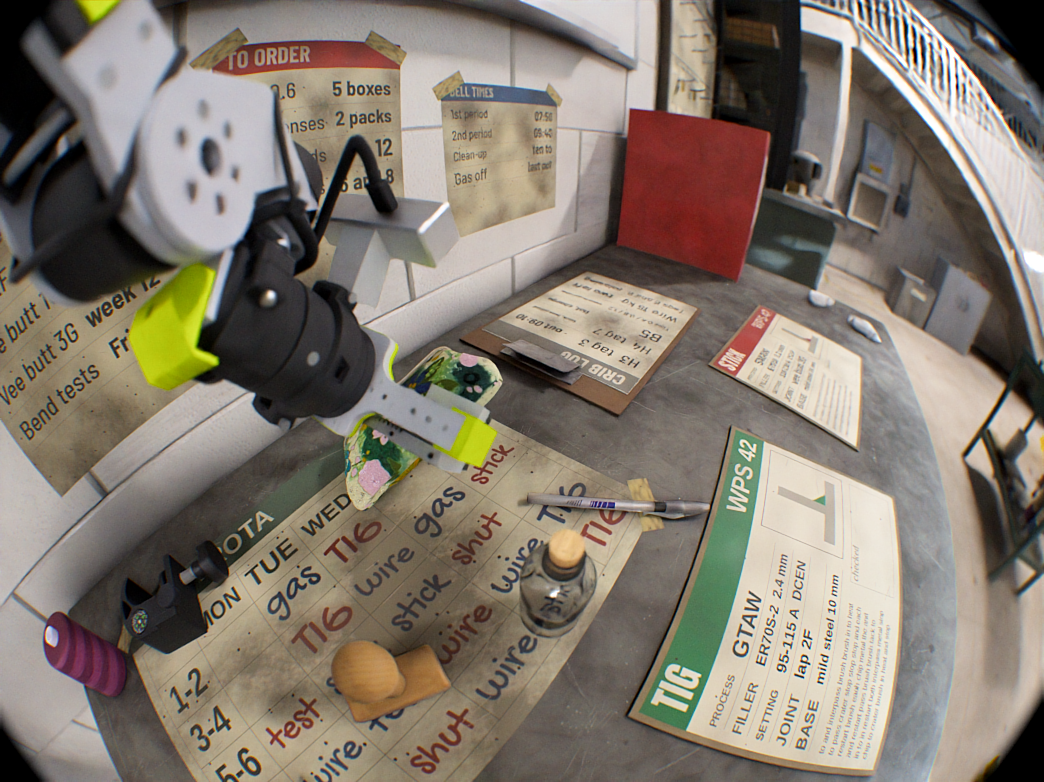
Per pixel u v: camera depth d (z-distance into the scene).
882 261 3.054
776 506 0.262
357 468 0.261
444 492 0.288
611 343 0.452
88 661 0.086
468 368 0.272
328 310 0.158
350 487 0.258
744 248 0.610
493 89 0.369
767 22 0.880
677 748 0.136
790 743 0.116
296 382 0.146
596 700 0.167
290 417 0.165
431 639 0.198
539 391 0.387
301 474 0.296
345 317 0.162
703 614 0.201
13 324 0.084
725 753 0.126
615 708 0.162
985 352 2.184
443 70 0.307
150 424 0.222
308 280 0.311
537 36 0.369
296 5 0.155
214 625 0.179
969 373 1.818
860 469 0.284
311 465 0.305
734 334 0.485
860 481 0.270
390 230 0.161
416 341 0.470
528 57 0.381
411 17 0.239
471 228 0.458
